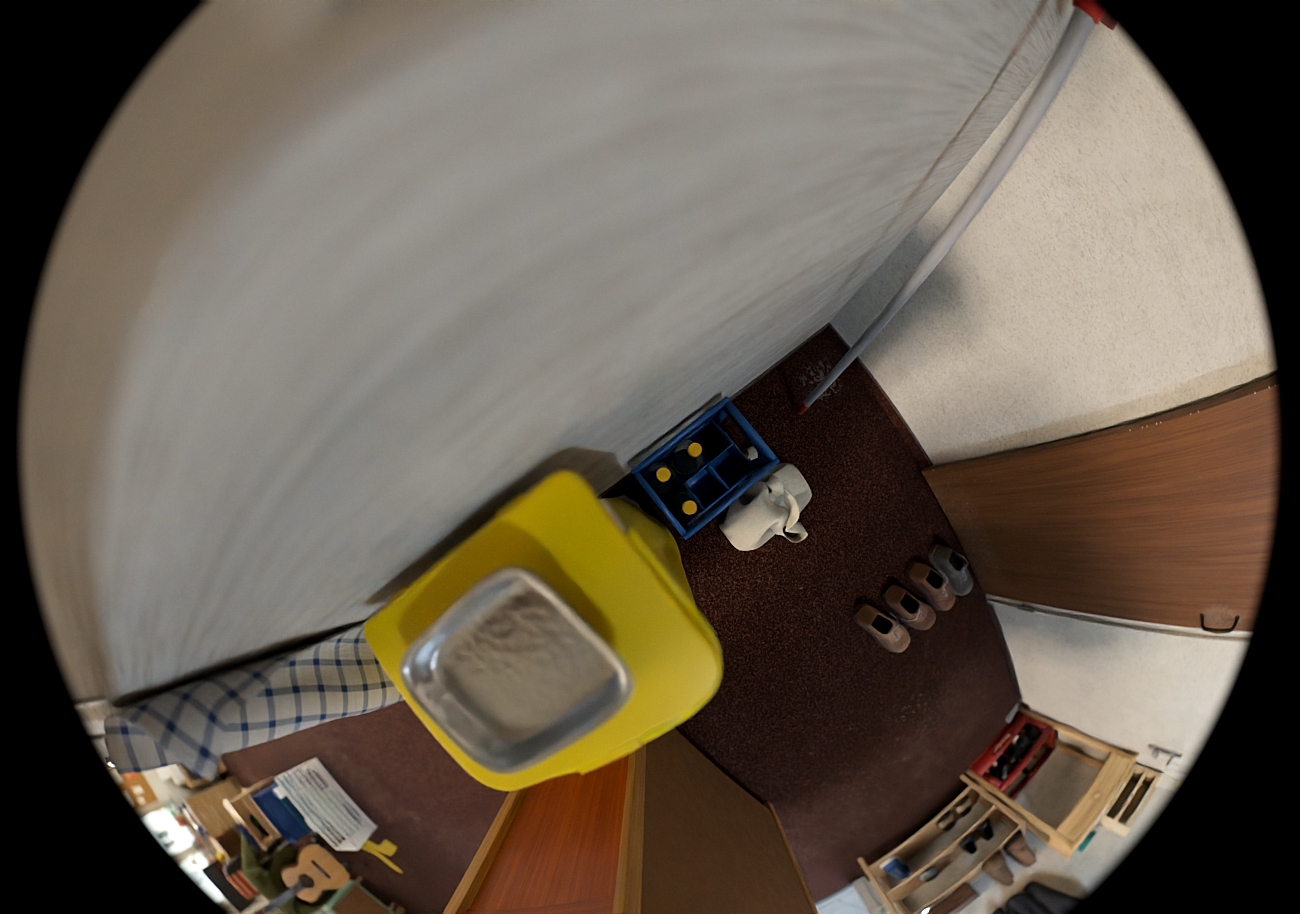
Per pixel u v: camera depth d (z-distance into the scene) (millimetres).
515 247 113
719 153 125
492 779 270
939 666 903
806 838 770
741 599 980
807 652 944
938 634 929
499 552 319
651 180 122
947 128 188
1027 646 723
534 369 201
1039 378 464
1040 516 563
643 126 92
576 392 273
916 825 717
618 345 249
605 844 345
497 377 181
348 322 85
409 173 61
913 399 917
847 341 1044
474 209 87
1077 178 156
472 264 106
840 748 865
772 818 723
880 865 594
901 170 243
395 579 345
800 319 652
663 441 887
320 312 73
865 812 780
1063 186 192
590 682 296
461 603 273
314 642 276
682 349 352
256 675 154
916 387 877
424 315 109
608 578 315
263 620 159
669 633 305
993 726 806
